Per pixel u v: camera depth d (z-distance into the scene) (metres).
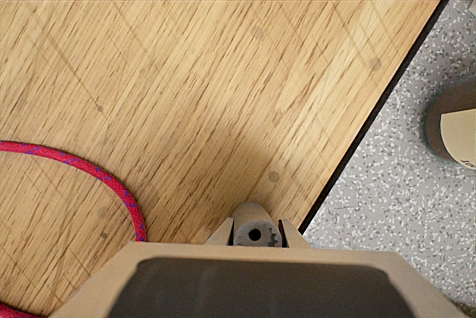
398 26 0.183
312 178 0.188
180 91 0.175
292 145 0.185
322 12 0.178
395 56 0.185
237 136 0.181
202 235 0.185
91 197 0.177
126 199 0.171
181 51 0.173
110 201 0.178
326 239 0.192
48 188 0.174
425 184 0.195
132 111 0.174
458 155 0.168
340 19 0.180
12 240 0.175
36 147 0.165
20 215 0.174
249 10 0.175
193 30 0.173
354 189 0.191
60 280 0.180
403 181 0.193
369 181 0.191
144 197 0.179
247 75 0.178
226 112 0.179
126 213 0.179
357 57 0.183
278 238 0.141
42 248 0.177
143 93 0.174
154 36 0.171
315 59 0.181
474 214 0.200
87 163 0.169
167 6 0.170
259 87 0.179
